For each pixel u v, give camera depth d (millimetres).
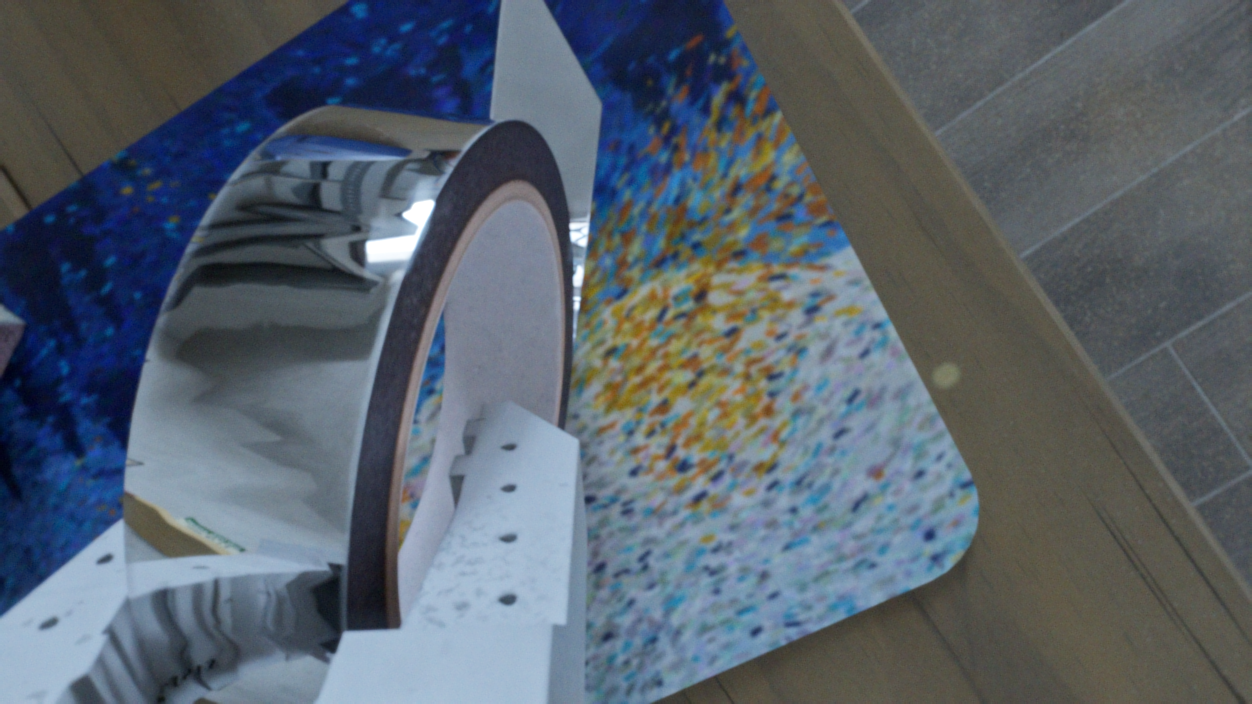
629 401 174
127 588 85
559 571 82
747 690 177
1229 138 863
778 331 168
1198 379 888
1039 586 166
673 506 174
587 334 174
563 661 71
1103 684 165
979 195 907
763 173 165
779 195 165
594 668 180
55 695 73
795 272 166
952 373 164
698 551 174
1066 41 881
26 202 198
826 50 163
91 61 188
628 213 170
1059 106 886
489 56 172
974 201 162
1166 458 900
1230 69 858
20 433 198
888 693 172
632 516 176
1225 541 898
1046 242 901
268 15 181
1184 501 161
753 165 165
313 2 179
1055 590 165
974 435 165
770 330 168
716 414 171
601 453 176
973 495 164
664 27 166
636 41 167
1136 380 898
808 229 165
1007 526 166
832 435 168
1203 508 899
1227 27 855
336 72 178
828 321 166
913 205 163
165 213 187
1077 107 884
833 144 164
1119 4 869
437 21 173
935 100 905
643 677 179
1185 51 863
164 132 185
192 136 184
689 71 166
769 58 165
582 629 97
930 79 904
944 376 165
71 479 197
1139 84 872
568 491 96
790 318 167
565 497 94
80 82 189
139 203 188
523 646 61
